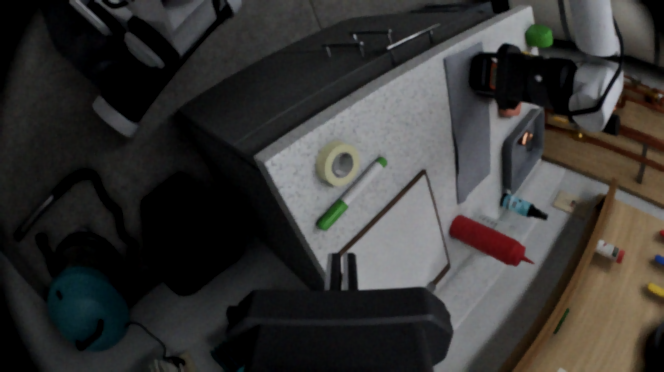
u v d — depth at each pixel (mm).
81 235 876
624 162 801
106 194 978
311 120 430
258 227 949
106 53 721
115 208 1007
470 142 629
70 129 832
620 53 283
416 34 609
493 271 744
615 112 1005
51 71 708
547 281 671
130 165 1031
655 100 893
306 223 444
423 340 136
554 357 508
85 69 693
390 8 1504
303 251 588
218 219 1111
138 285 1159
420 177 557
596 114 324
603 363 429
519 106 682
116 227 1053
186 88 1079
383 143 483
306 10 1252
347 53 773
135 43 438
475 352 615
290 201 417
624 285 532
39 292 785
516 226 820
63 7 555
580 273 555
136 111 821
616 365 405
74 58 653
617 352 426
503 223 688
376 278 574
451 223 684
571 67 373
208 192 1270
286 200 413
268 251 1100
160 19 349
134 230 1107
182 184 1026
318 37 1091
